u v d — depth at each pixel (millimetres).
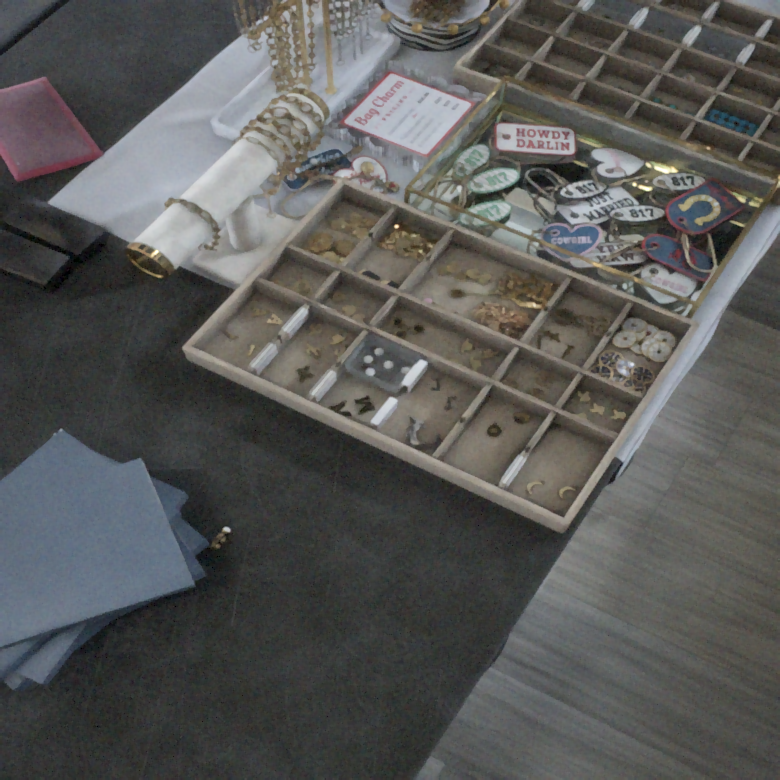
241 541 801
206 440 844
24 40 1065
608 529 1733
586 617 1659
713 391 1866
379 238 936
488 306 902
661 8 1060
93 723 734
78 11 1087
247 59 1055
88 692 744
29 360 879
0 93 1019
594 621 1656
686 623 1656
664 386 873
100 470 712
